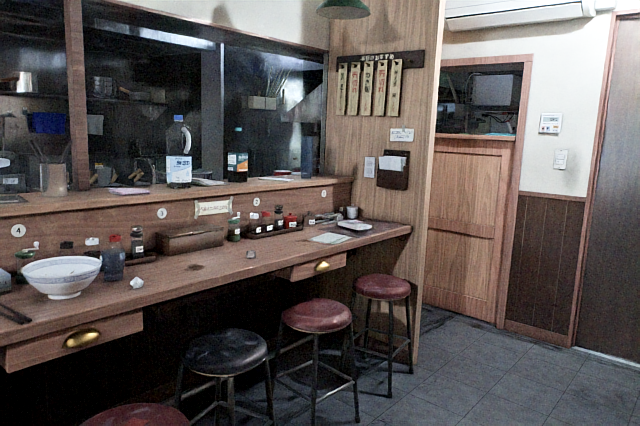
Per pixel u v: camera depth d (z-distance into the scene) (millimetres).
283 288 2919
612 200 2919
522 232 3214
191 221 2066
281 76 4781
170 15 2099
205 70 4058
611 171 2907
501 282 3328
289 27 2660
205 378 2538
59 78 3839
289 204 2526
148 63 4393
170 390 2376
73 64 1825
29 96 3565
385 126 2739
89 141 4084
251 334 1839
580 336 3114
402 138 2668
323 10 2327
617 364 2919
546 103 3037
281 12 2600
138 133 4410
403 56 2602
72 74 1831
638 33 2754
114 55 4147
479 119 9787
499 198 3320
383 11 2671
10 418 1833
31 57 3670
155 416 1305
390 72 2683
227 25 2342
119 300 1395
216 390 1974
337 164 2988
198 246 1968
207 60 4027
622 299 2941
